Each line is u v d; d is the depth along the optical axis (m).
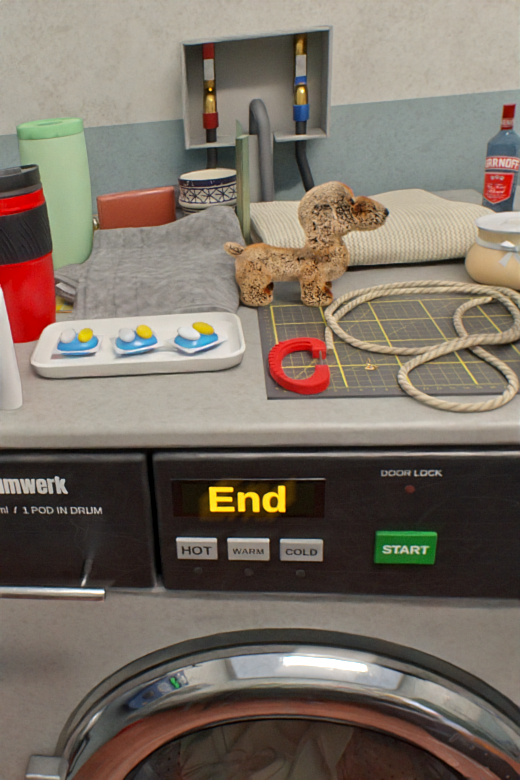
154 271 0.819
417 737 0.610
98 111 1.305
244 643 0.643
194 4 1.208
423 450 0.543
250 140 1.220
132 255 0.887
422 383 0.581
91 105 1.302
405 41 1.186
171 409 0.591
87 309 0.787
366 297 0.748
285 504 0.574
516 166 0.902
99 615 0.666
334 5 1.179
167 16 1.221
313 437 0.550
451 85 1.205
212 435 0.562
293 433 0.551
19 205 0.689
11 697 0.733
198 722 0.640
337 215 0.715
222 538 0.599
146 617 0.658
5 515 0.622
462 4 1.152
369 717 0.607
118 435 0.575
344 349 0.653
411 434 0.537
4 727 0.755
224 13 1.207
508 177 0.905
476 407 0.535
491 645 0.615
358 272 0.844
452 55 1.186
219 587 0.623
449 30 1.171
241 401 0.591
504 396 0.541
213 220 0.858
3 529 0.629
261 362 0.653
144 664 0.697
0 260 0.706
